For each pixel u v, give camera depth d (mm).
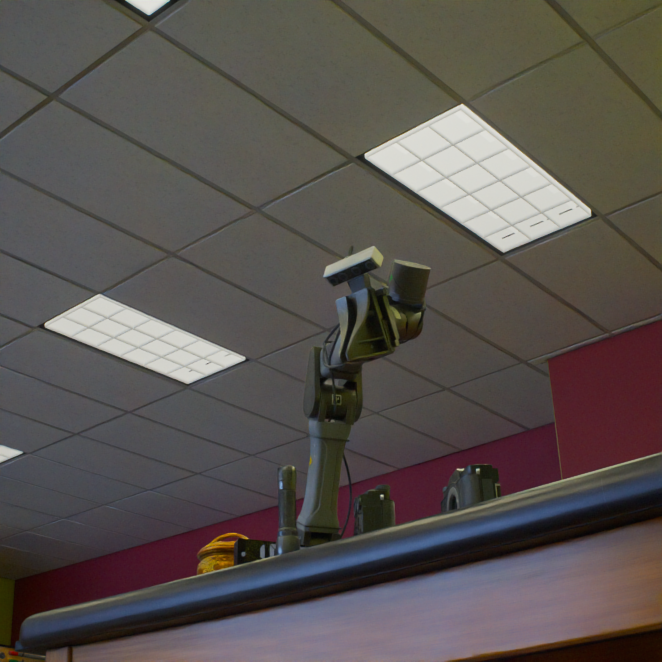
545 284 5957
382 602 1314
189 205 5158
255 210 5225
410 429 7887
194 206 5168
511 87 4418
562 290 6024
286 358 6734
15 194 5015
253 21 4026
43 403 7284
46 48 4111
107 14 3957
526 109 4552
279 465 8524
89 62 4200
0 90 4325
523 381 7154
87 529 10023
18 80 4278
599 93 4457
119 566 10671
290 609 1411
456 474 1407
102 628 1597
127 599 1576
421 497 8446
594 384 6569
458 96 4475
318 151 4796
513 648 1172
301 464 8499
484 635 1202
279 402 7362
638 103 4519
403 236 5468
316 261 5670
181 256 5584
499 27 4086
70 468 8475
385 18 4032
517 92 4448
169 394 7206
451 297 6068
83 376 6899
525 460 7915
